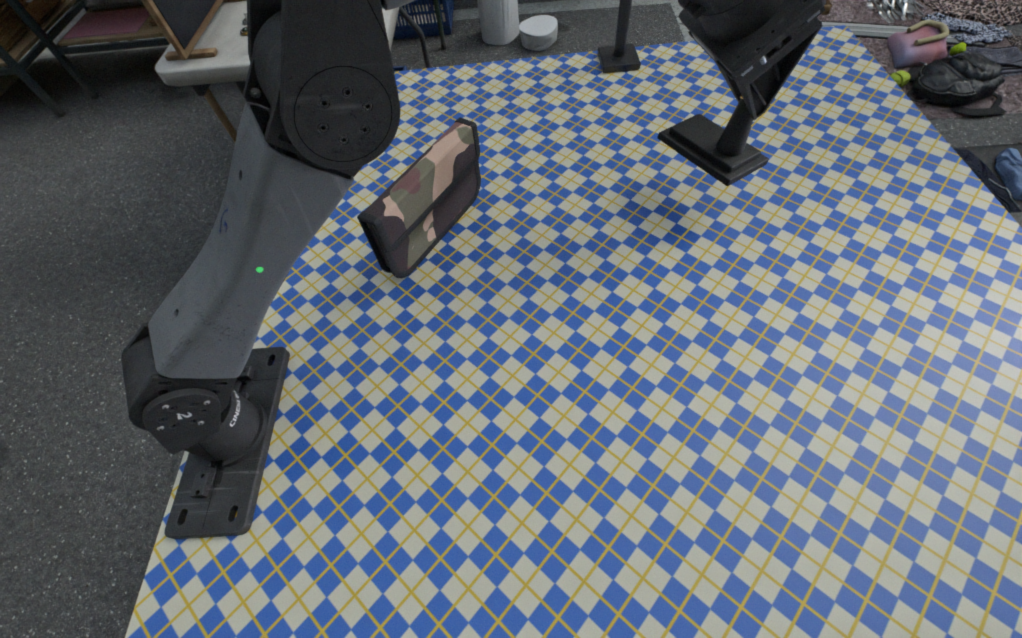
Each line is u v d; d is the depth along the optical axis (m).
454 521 0.414
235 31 1.262
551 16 2.432
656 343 0.492
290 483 0.443
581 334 0.504
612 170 0.636
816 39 0.764
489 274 0.557
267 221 0.285
